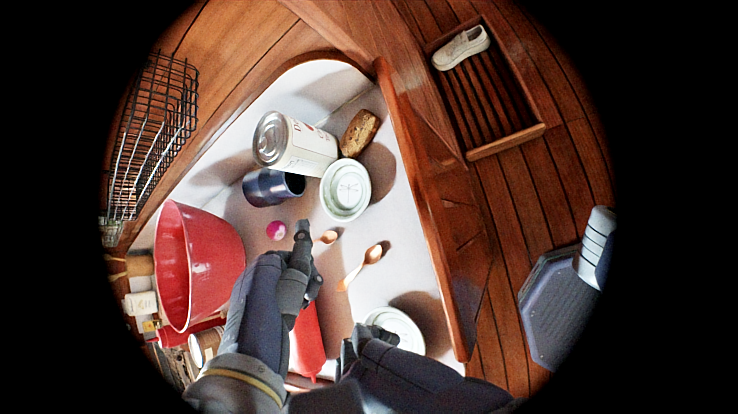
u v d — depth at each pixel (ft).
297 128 0.979
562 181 2.870
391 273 1.039
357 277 1.143
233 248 1.535
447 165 2.003
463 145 3.598
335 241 1.231
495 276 3.333
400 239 1.020
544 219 2.997
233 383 0.371
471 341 0.798
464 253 1.499
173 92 0.876
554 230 2.913
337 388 0.233
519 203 3.189
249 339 0.462
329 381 1.219
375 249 1.078
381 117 1.094
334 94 1.123
